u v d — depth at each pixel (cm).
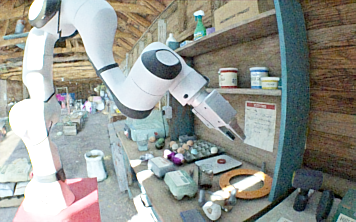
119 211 151.4
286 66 47.7
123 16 282.6
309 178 42.2
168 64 34.3
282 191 56.1
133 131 135.1
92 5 32.8
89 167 206.7
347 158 48.4
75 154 297.8
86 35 35.3
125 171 170.5
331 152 56.1
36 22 30.5
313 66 63.5
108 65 39.9
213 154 103.8
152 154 106.3
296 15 51.5
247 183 69.8
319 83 61.6
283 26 46.3
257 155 86.6
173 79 35.9
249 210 51.0
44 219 34.3
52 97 46.5
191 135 134.5
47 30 36.2
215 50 113.9
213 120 42.7
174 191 59.3
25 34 202.9
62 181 46.0
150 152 109.5
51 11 31.4
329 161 56.6
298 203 44.2
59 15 33.6
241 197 57.3
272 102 76.8
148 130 140.1
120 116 289.5
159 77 33.0
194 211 51.8
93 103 873.4
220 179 72.6
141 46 322.5
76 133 440.3
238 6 64.0
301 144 58.8
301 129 57.0
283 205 49.7
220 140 116.1
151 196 63.0
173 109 137.4
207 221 47.8
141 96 35.7
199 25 107.5
